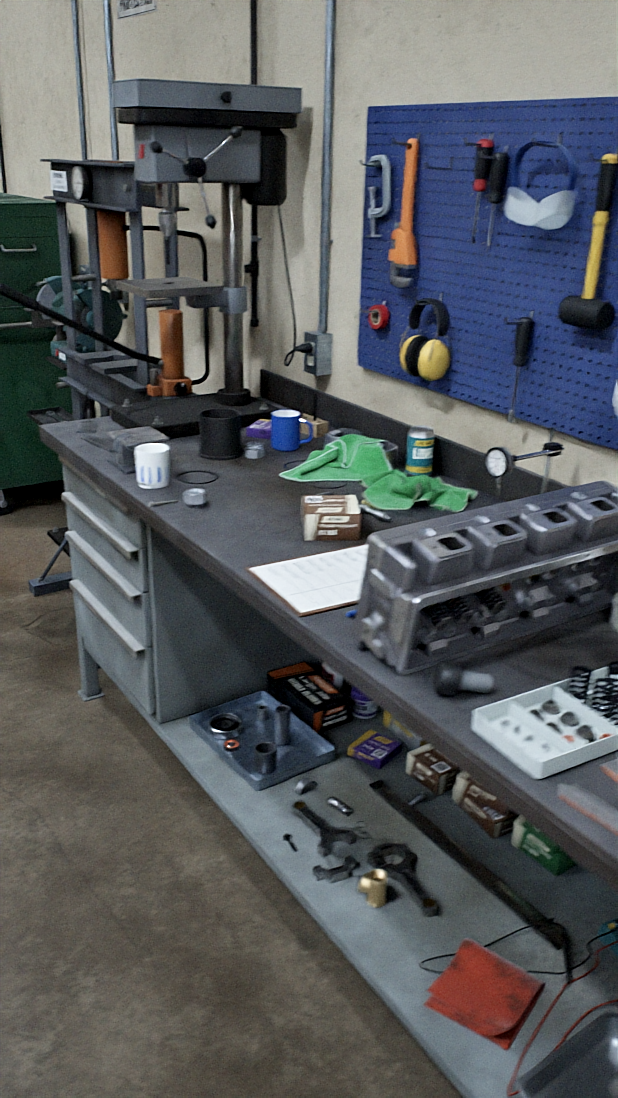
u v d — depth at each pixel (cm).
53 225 416.3
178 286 254.9
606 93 179.3
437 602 140.9
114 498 234.5
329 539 195.9
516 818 214.4
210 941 212.6
